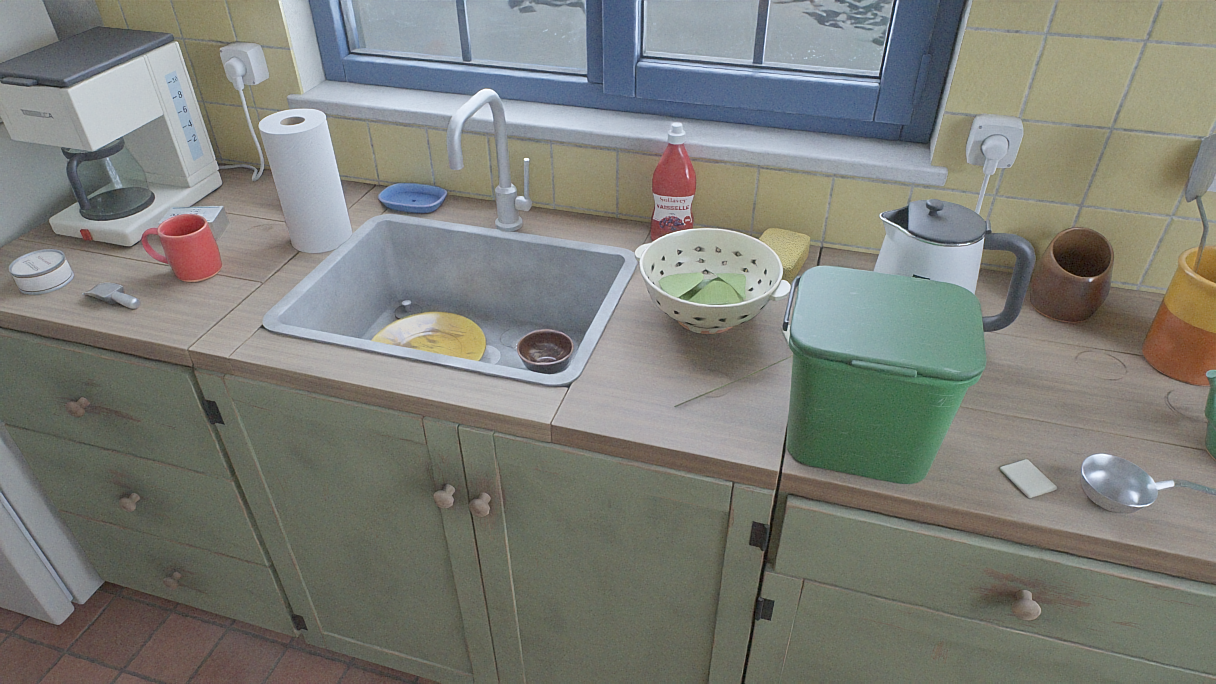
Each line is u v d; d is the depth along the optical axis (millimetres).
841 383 945
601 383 1187
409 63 1617
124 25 1653
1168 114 1195
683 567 1220
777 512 1112
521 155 1559
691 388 1176
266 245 1511
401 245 1602
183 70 1544
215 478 1454
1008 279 1394
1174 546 944
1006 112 1258
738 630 1263
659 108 1510
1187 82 1164
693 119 1504
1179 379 1172
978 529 1004
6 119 1404
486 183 1621
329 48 1641
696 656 1350
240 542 1567
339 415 1239
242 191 1687
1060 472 1038
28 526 1732
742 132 1455
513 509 1259
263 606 1702
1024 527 981
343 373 1212
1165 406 1135
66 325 1320
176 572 1726
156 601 1952
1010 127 1231
